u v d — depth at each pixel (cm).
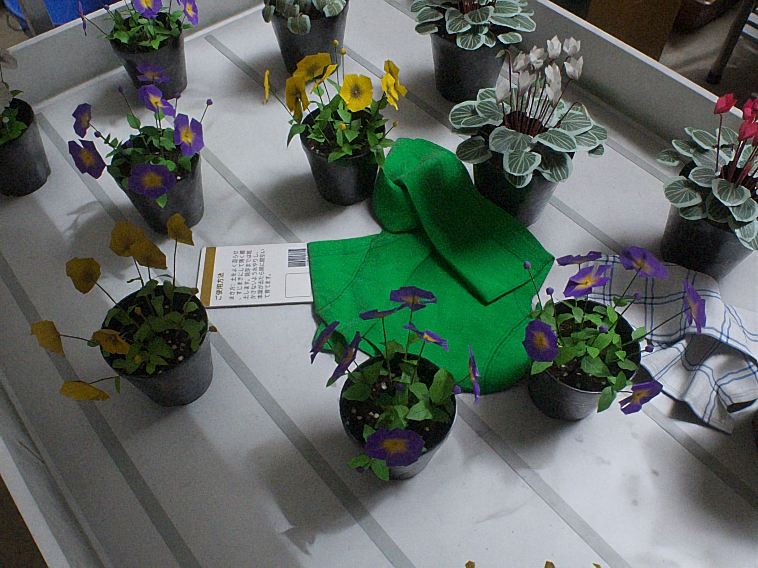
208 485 53.7
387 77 62.7
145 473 54.2
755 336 61.6
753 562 49.9
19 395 58.3
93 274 51.0
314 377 59.6
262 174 74.8
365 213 71.3
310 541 51.1
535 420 57.2
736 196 56.4
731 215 57.0
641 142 78.3
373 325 61.8
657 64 74.4
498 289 64.0
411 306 51.1
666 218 71.1
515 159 59.4
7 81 77.7
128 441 55.9
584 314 50.2
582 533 51.4
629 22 169.0
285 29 78.3
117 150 63.1
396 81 64.5
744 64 198.5
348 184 68.5
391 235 68.5
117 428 56.6
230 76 85.5
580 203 72.3
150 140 64.8
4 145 66.1
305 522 52.0
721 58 185.2
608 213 71.5
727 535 51.2
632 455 55.2
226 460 55.0
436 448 47.7
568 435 56.3
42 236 69.4
